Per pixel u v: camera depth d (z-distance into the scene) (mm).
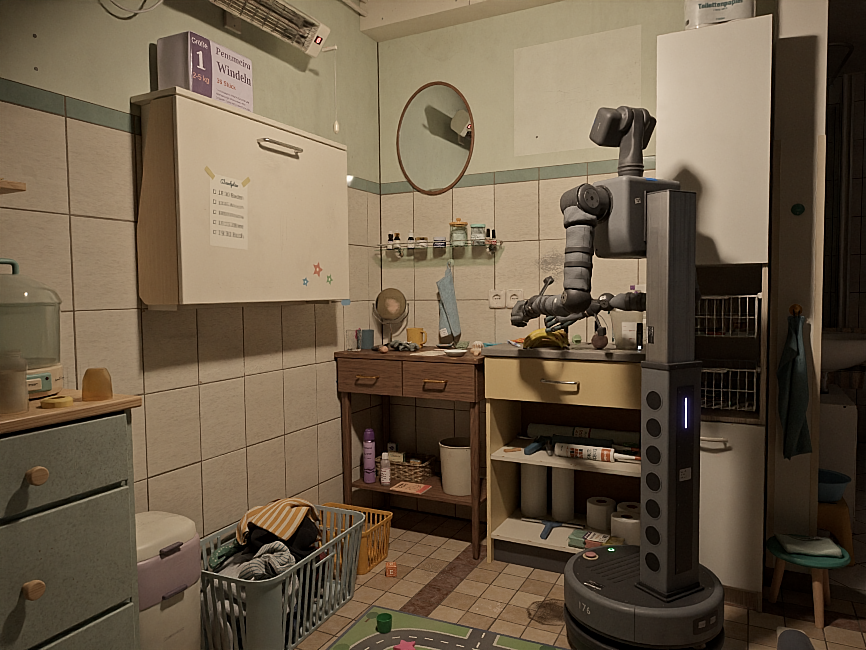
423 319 2889
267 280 2004
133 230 1779
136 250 1789
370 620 1977
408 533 2693
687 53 2003
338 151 2338
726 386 2311
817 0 2028
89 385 1667
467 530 2720
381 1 2729
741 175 1951
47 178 1559
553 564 2307
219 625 1768
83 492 1217
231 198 1859
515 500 2635
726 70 1955
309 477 2514
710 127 1984
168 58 1775
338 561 2011
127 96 1756
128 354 1771
